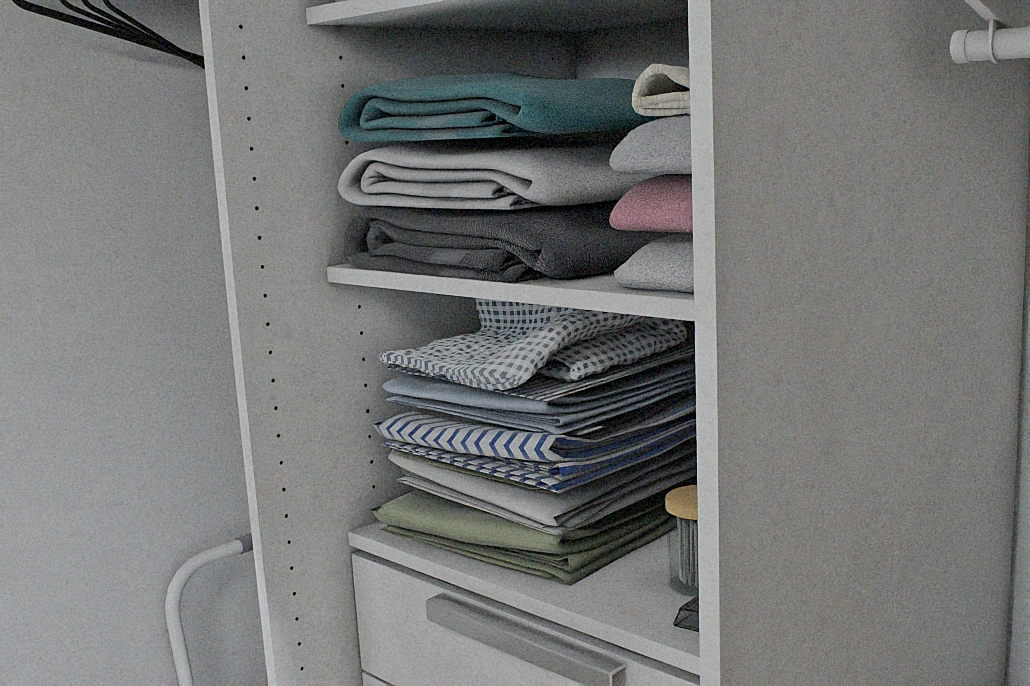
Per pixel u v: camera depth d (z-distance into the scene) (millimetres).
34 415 1511
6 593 1506
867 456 942
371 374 1333
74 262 1529
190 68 1624
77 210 1525
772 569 846
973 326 1081
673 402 1302
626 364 1221
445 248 1149
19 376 1490
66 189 1510
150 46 1518
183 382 1671
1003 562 1215
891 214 928
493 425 1248
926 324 1001
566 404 1174
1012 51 874
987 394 1126
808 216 830
